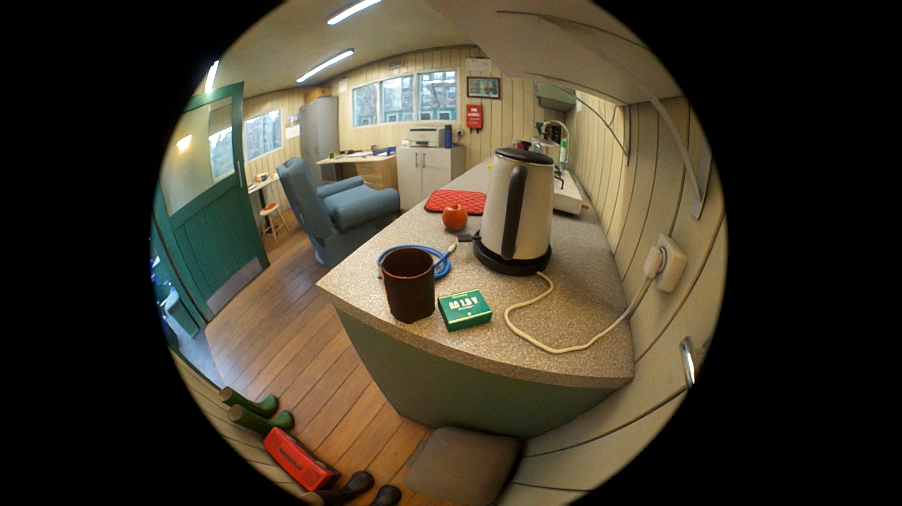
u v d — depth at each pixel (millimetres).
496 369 285
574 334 291
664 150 179
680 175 140
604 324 294
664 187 202
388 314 348
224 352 851
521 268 412
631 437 86
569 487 103
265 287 1605
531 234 391
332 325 1366
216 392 381
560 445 264
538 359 265
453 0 99
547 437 363
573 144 1355
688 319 97
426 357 345
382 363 459
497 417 404
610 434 136
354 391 965
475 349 292
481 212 647
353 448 633
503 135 2212
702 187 84
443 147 2284
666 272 160
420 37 1463
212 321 1045
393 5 686
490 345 296
